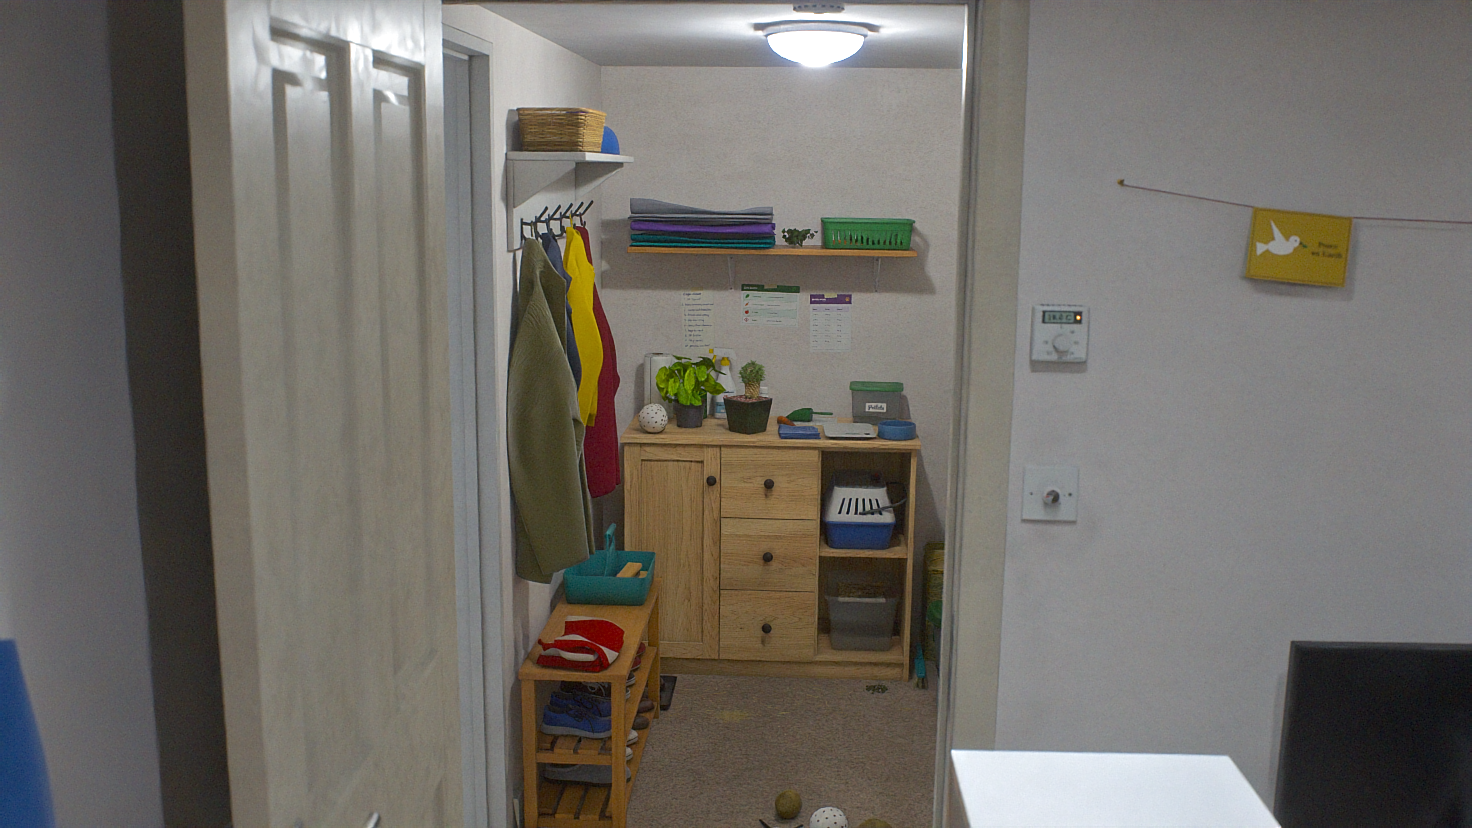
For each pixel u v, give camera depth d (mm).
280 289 1392
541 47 3699
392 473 1807
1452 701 1880
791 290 4842
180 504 1607
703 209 4552
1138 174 1987
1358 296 2000
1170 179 1986
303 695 1476
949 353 4851
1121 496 2075
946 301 4819
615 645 3564
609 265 4866
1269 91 1954
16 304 1256
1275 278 1972
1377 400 2026
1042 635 2123
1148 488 2071
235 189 1226
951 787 1512
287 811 1383
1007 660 2133
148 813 1533
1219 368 2031
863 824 3486
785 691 4544
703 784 3843
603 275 4874
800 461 4497
